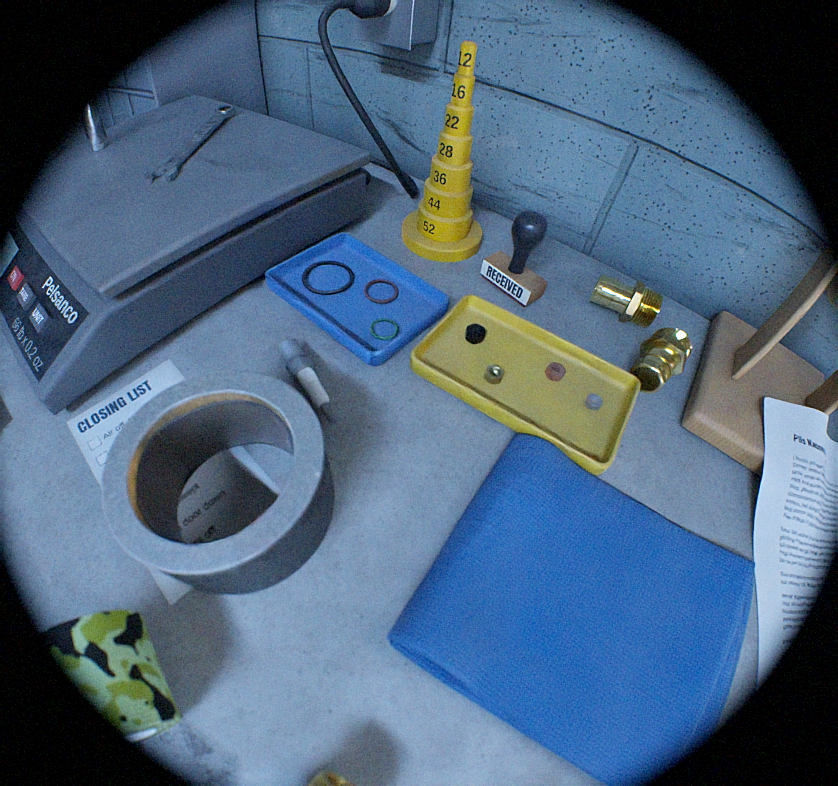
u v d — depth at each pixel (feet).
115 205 0.856
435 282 1.117
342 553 0.674
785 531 0.734
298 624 0.603
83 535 0.639
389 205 1.343
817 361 0.989
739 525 0.756
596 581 0.659
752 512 0.775
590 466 0.767
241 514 0.695
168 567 0.465
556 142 1.103
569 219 1.240
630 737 0.514
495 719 0.546
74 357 0.716
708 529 0.747
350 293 1.046
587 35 0.856
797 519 0.736
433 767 0.503
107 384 0.829
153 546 0.477
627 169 1.032
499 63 1.039
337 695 0.550
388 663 0.582
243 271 0.971
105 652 0.418
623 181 1.061
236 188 0.918
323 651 0.584
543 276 1.178
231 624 0.591
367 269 1.111
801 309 0.700
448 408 0.868
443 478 0.771
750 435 0.806
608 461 0.759
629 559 0.686
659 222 1.071
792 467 0.760
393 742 0.519
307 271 1.068
